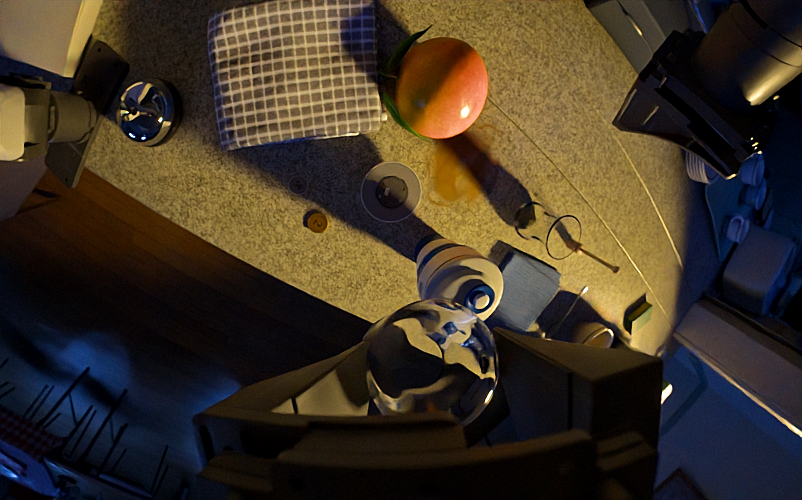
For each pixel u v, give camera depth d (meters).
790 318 0.497
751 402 0.502
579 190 0.404
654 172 0.425
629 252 0.485
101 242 1.043
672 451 0.999
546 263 0.444
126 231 1.062
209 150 0.290
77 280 1.068
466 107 0.235
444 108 0.234
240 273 1.266
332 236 0.360
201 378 1.456
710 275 0.639
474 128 0.340
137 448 1.642
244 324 1.371
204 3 0.220
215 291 1.273
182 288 1.231
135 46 0.217
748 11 0.058
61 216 0.931
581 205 0.416
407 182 0.330
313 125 0.250
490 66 0.312
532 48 0.309
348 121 0.257
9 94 0.098
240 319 1.356
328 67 0.233
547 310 0.488
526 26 0.296
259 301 1.339
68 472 0.718
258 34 0.203
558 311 0.496
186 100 0.261
